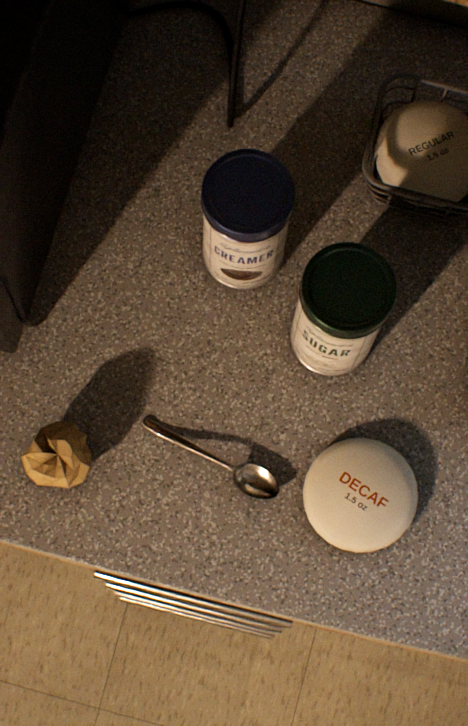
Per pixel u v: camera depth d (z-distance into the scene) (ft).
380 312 3.340
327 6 4.129
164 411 3.766
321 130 4.009
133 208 3.929
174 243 3.901
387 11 4.130
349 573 3.652
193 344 3.820
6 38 3.027
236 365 3.806
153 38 4.085
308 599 3.631
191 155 3.978
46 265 3.876
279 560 3.659
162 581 3.636
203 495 3.704
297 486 3.716
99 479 3.709
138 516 3.684
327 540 3.645
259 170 3.439
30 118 3.167
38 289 3.855
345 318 3.336
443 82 4.065
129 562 3.649
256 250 3.530
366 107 4.034
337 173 3.972
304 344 3.637
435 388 3.799
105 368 3.796
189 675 6.450
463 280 3.889
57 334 3.820
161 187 3.948
